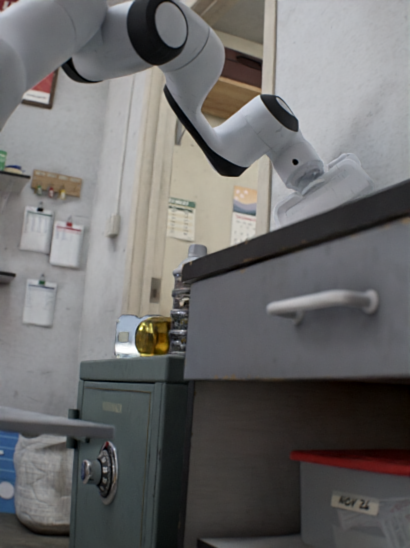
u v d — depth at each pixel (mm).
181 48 894
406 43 1260
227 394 887
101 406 1172
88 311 3052
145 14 845
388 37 1318
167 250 3396
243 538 851
